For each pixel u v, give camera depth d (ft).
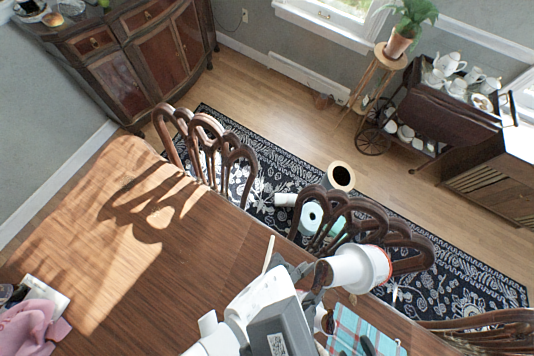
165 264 2.271
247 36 7.183
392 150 6.462
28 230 4.596
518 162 4.250
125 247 2.309
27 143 4.166
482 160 4.692
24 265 2.153
